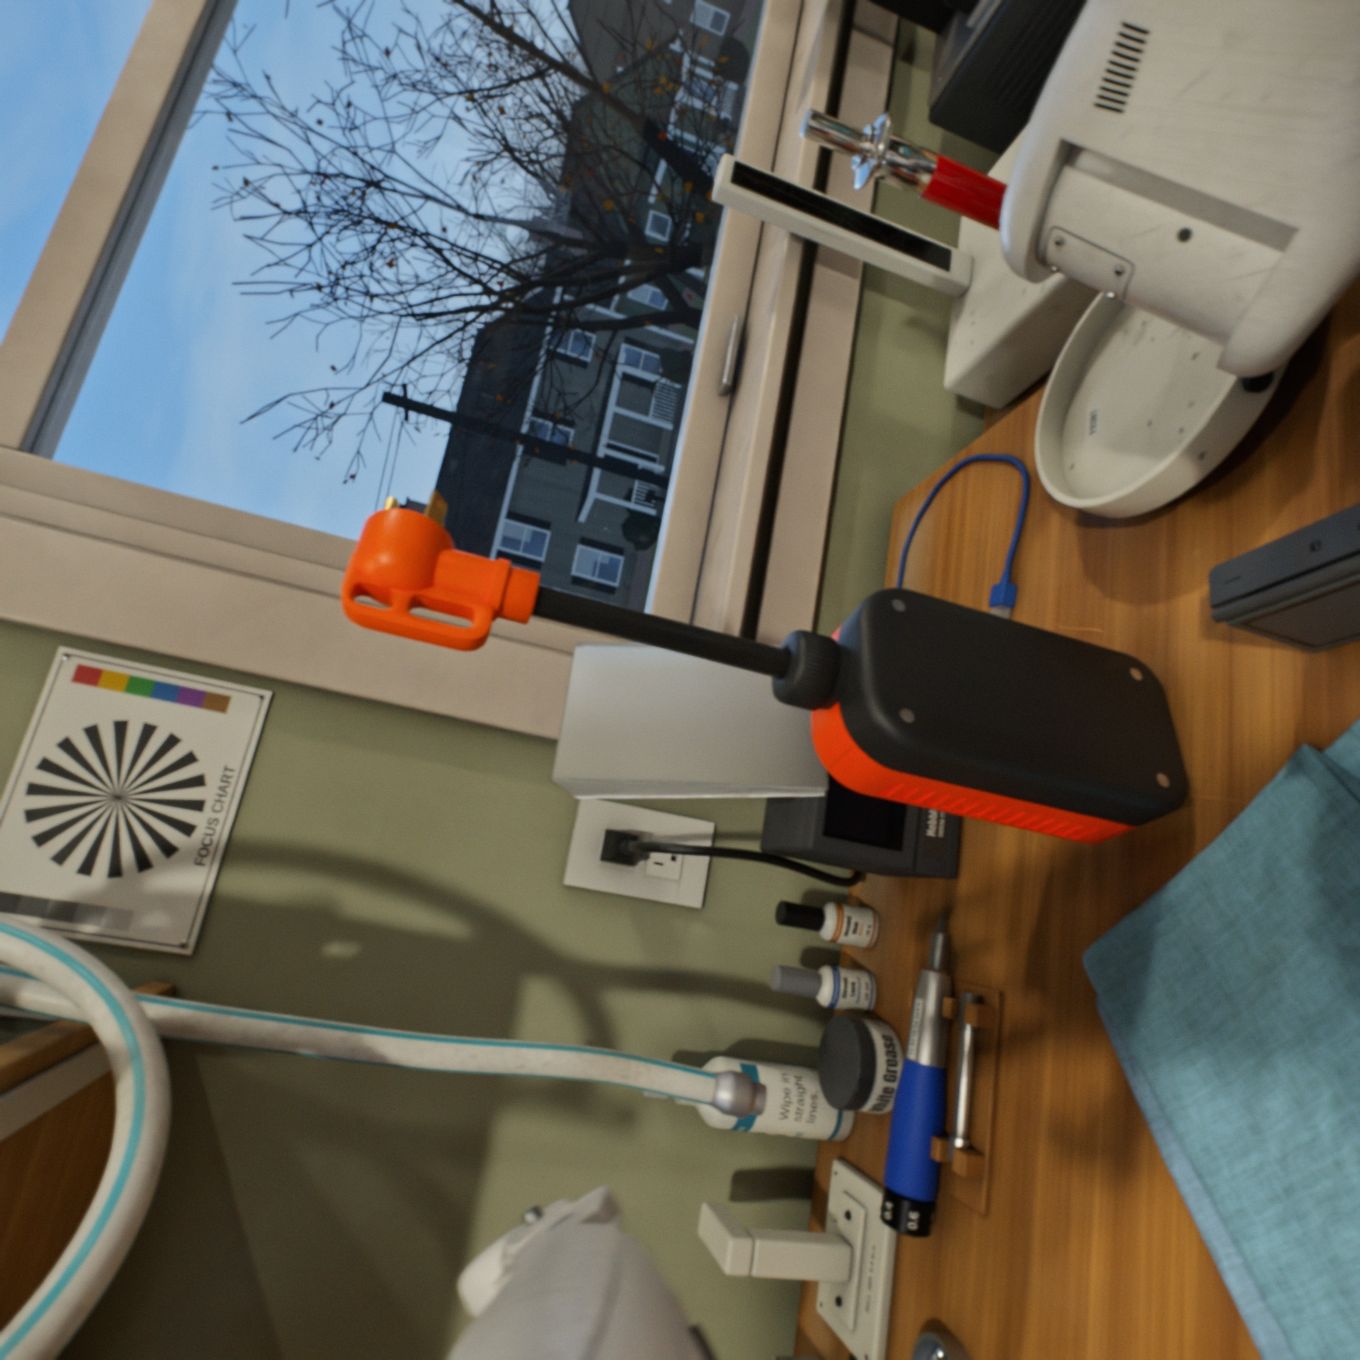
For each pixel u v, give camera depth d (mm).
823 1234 553
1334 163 192
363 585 323
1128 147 218
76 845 550
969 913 529
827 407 779
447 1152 581
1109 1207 381
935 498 702
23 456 625
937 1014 508
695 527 777
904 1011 572
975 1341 440
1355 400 358
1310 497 367
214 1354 522
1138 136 215
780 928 683
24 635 568
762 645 371
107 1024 337
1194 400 411
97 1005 342
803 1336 598
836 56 891
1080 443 489
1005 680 381
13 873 537
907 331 845
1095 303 479
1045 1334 399
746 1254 520
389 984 591
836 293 808
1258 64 188
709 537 776
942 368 849
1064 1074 425
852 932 622
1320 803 324
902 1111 495
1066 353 497
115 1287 514
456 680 631
